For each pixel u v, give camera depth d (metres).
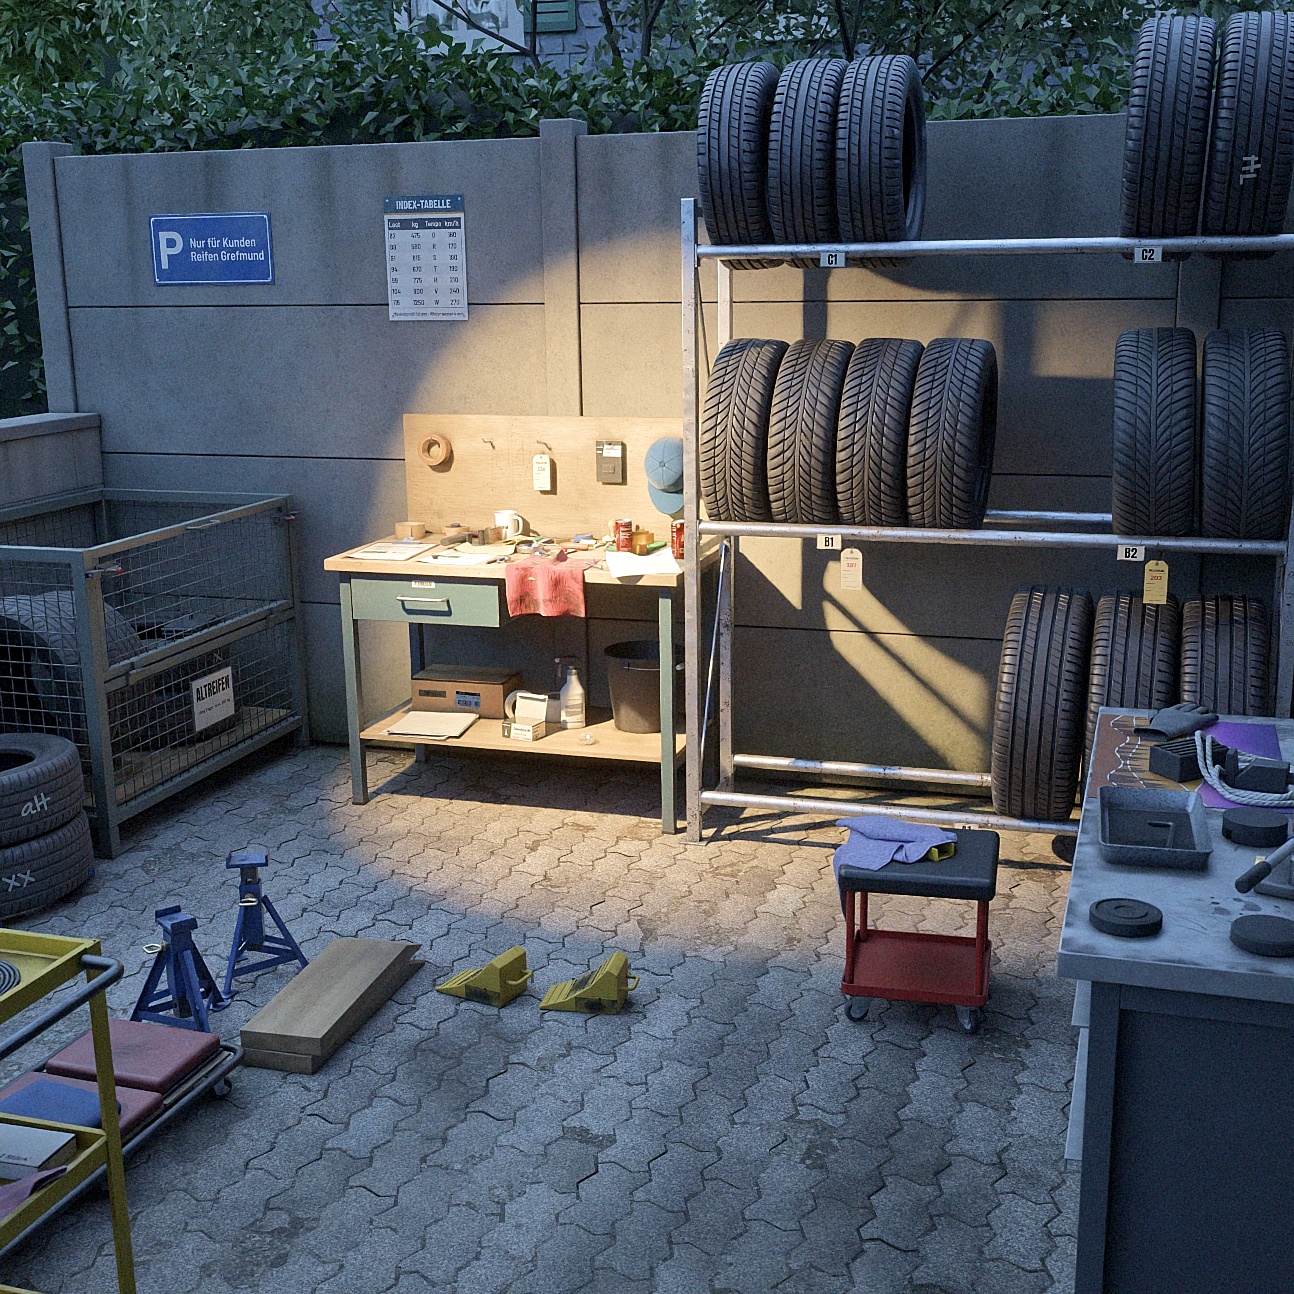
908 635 5.408
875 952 4.057
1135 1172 2.332
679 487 5.375
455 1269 2.947
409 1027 3.884
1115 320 4.975
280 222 5.750
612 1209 3.125
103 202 5.947
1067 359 5.045
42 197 5.999
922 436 4.498
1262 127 4.049
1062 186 4.933
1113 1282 2.382
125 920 4.550
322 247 5.723
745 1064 3.681
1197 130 4.099
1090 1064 2.273
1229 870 2.497
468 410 5.697
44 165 5.966
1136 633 4.517
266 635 5.852
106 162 5.905
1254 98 4.048
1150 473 4.326
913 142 4.763
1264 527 4.342
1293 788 2.874
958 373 4.512
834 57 6.739
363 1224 3.089
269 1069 3.692
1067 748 4.523
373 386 5.788
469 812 5.409
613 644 5.494
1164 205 4.208
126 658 5.256
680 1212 3.115
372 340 5.747
